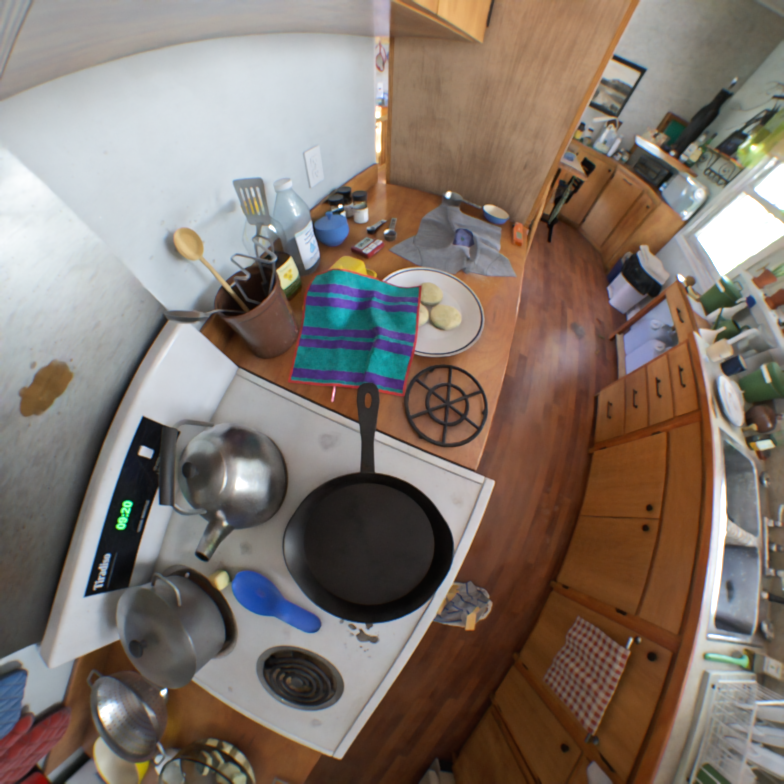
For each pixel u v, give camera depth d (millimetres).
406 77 375
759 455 434
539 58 232
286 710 280
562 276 1863
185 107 159
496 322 563
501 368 526
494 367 526
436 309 539
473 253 624
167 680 193
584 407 1466
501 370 524
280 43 178
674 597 399
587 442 1390
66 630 161
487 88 342
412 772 663
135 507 313
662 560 513
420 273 583
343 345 529
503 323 563
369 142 595
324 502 418
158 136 159
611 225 1693
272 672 304
